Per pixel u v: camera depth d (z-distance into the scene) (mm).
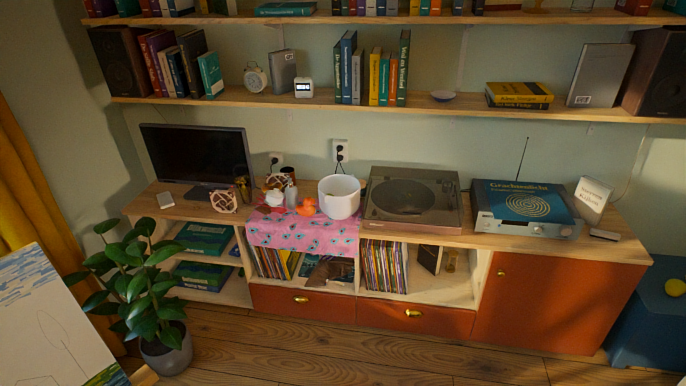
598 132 1669
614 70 1379
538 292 1687
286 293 2019
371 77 1497
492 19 1291
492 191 1711
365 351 2012
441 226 1610
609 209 1770
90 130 1880
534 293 1695
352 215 1789
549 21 1262
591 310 1689
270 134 1987
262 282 2034
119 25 1638
